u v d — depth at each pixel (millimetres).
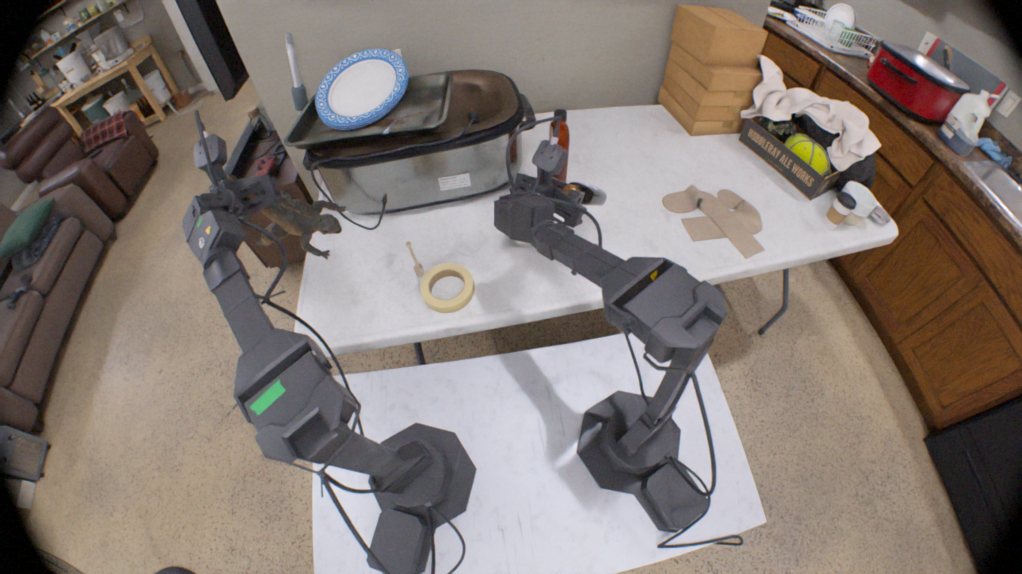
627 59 1166
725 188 985
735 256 844
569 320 1595
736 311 1590
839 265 1674
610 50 1129
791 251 851
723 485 631
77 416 1265
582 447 687
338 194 861
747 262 834
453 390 769
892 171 1178
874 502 1040
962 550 824
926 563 844
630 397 740
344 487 367
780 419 1293
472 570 568
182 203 2209
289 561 1035
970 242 880
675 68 1100
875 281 1389
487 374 788
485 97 983
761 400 1347
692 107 1078
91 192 1849
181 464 1202
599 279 435
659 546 566
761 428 1281
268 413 301
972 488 832
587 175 1014
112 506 1042
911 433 1170
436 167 830
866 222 915
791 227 899
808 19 1519
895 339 1295
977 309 882
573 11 997
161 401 1361
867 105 1207
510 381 778
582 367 792
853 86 1259
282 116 1045
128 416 1300
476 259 854
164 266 1857
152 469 1171
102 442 1207
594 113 1207
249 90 3264
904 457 1117
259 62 879
